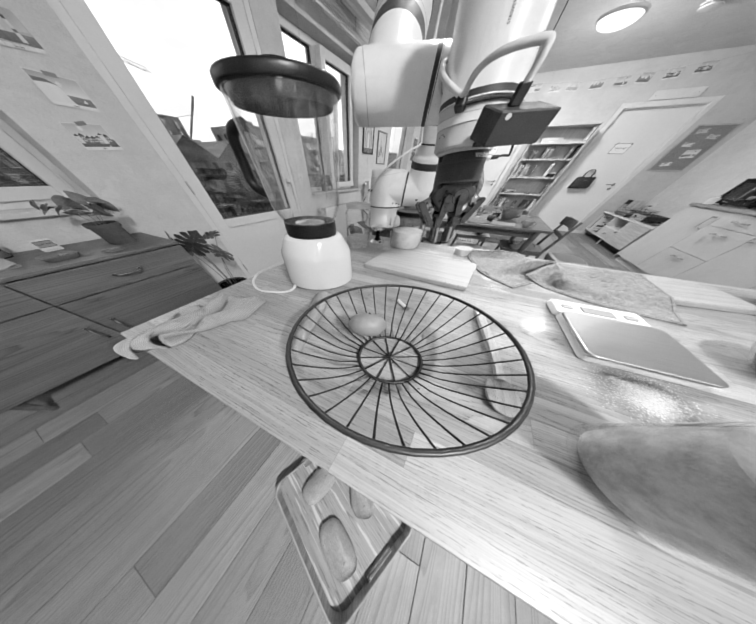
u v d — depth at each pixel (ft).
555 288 1.471
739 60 6.865
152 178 3.439
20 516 2.088
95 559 1.867
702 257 5.626
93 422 2.865
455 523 0.485
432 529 0.476
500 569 0.430
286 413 0.698
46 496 2.217
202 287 3.833
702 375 0.778
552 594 0.405
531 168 11.111
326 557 1.826
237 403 0.725
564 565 0.435
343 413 0.701
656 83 7.784
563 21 5.745
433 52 0.832
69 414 2.952
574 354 0.947
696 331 1.102
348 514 2.123
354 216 9.442
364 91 0.953
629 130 8.979
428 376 0.833
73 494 2.234
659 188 9.800
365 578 1.791
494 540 0.464
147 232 3.713
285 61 0.533
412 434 0.648
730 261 5.028
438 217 1.133
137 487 2.291
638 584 0.417
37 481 2.321
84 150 2.760
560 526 0.484
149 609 1.660
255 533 2.015
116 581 1.769
